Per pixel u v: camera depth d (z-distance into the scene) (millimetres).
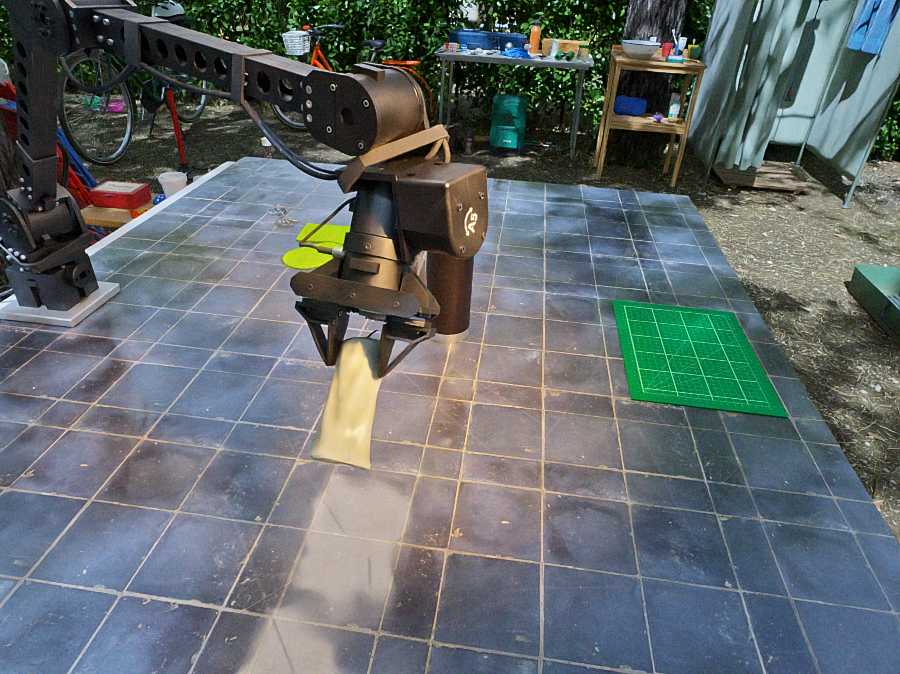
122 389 818
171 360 879
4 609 544
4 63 5147
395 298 473
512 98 4420
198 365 872
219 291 1061
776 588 603
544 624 558
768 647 549
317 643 532
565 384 877
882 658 546
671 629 560
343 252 514
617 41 4906
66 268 941
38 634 526
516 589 587
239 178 1578
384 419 791
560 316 1045
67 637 525
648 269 1225
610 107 3983
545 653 534
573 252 1279
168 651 519
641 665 529
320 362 894
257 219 1348
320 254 1201
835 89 4338
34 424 751
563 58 4334
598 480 717
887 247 3466
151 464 703
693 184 4303
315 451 494
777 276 3059
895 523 1698
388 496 680
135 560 594
